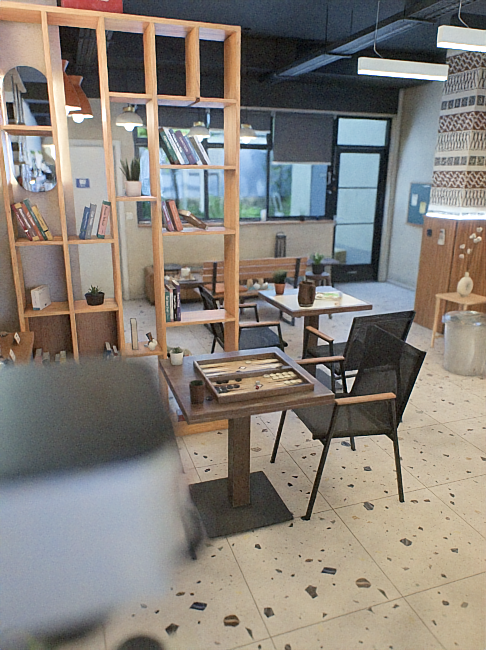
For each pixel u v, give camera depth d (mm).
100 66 2676
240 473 2553
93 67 5557
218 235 7053
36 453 357
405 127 7405
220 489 2747
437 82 6704
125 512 362
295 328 5695
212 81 6446
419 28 5488
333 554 2311
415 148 7236
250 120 6779
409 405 3815
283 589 2114
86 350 3188
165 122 6434
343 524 2510
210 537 2386
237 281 3147
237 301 3186
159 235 2906
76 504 349
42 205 2914
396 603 2050
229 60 2880
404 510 2619
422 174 7143
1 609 354
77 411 420
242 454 2524
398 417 2568
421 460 3080
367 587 2128
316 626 1942
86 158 6364
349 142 8732
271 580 2160
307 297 3658
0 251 2911
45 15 2427
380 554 2314
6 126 2506
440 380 4285
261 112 6757
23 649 1488
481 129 4940
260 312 6341
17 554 346
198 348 5017
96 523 358
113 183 2744
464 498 2721
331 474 2928
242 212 16894
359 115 7292
